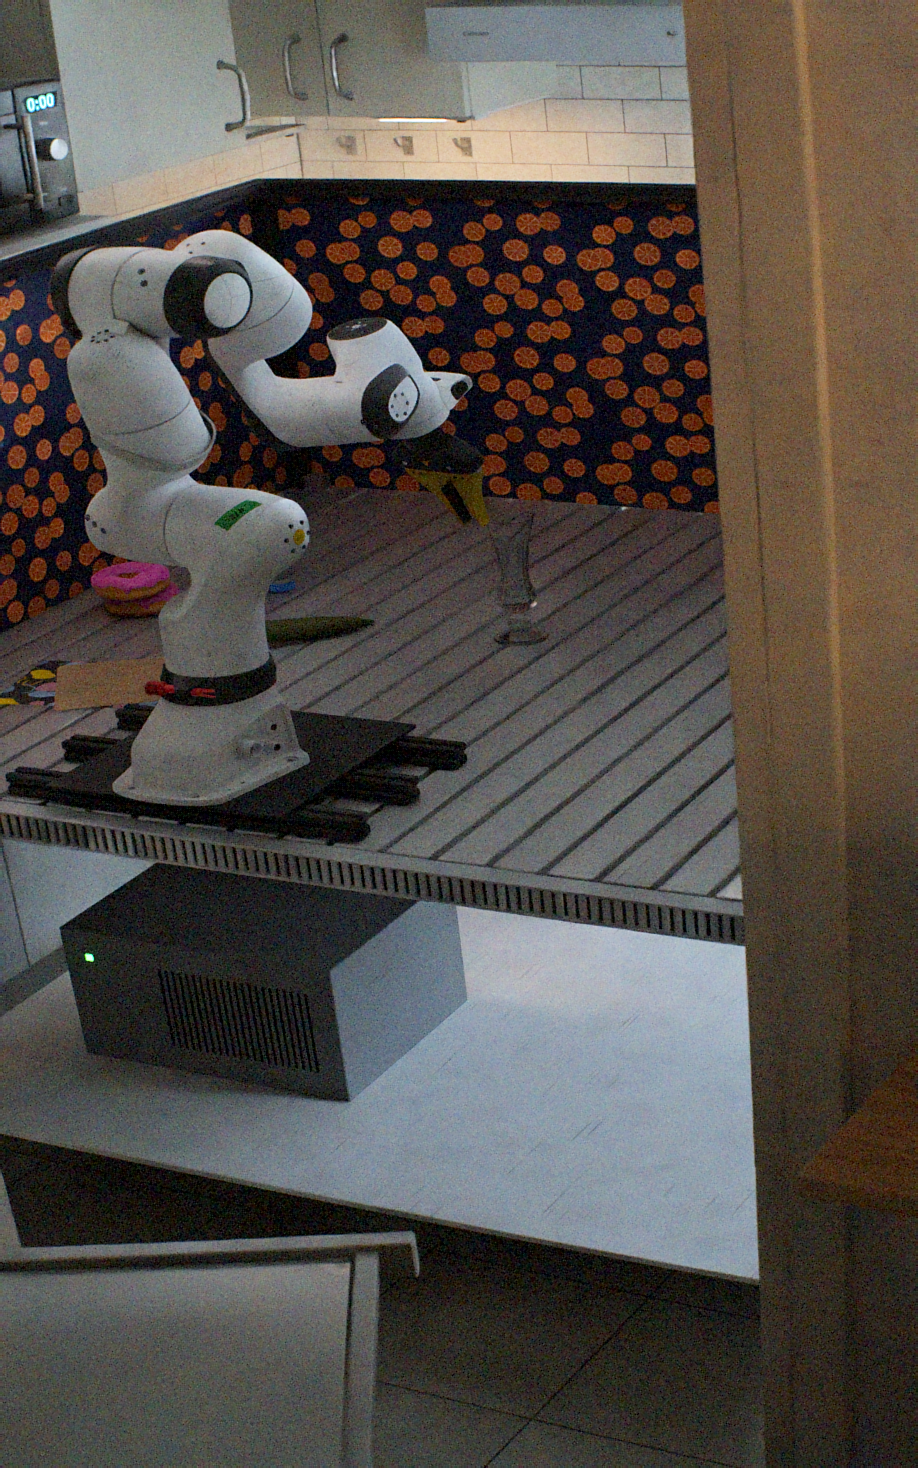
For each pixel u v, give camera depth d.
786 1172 1.934
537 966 3.750
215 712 2.912
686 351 3.766
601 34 4.123
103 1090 3.485
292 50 4.524
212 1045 3.470
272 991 3.372
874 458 1.622
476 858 2.784
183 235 3.787
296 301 2.818
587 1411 3.065
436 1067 3.490
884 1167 1.642
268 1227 3.505
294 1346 1.971
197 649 2.896
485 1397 3.106
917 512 1.627
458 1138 3.311
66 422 3.627
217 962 3.388
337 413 3.001
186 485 2.857
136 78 4.012
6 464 3.527
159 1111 3.423
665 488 3.898
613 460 3.911
